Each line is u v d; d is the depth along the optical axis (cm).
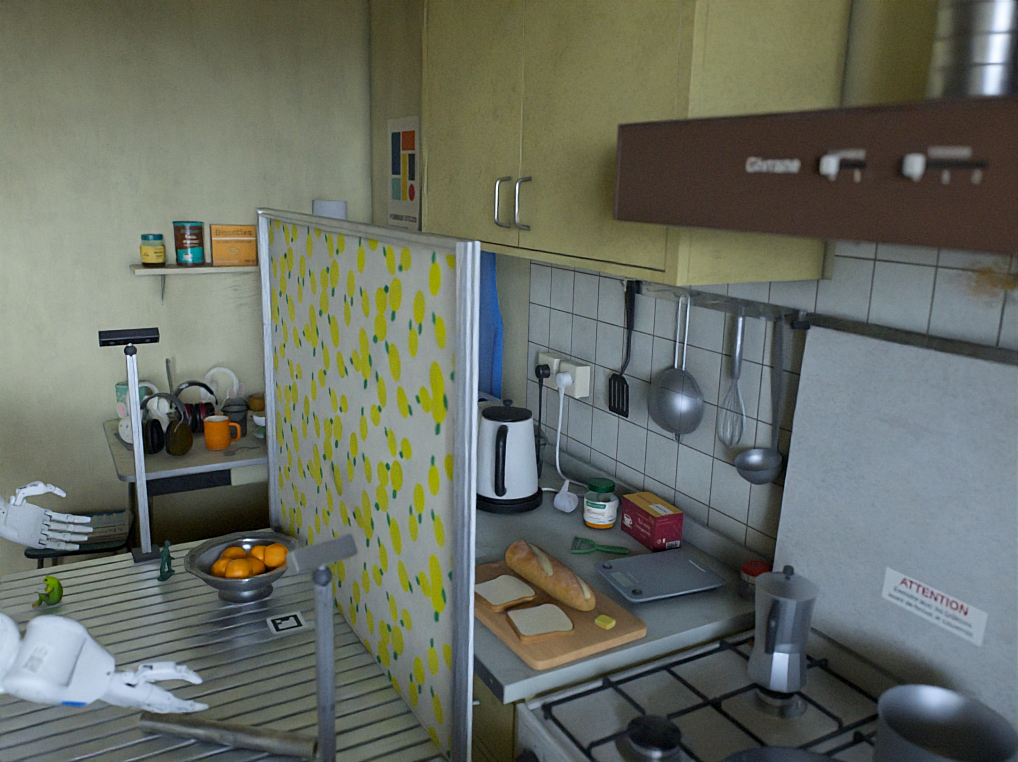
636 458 194.5
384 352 140.8
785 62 129.7
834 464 136.8
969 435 116.8
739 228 96.1
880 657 130.7
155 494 256.5
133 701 119.4
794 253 139.4
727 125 96.3
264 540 192.2
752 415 161.0
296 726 140.2
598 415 206.5
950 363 118.8
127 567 195.3
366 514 156.6
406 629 143.8
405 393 134.4
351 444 160.5
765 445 158.7
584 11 142.8
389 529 146.6
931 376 121.4
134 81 283.5
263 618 174.0
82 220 284.7
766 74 128.3
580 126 146.9
